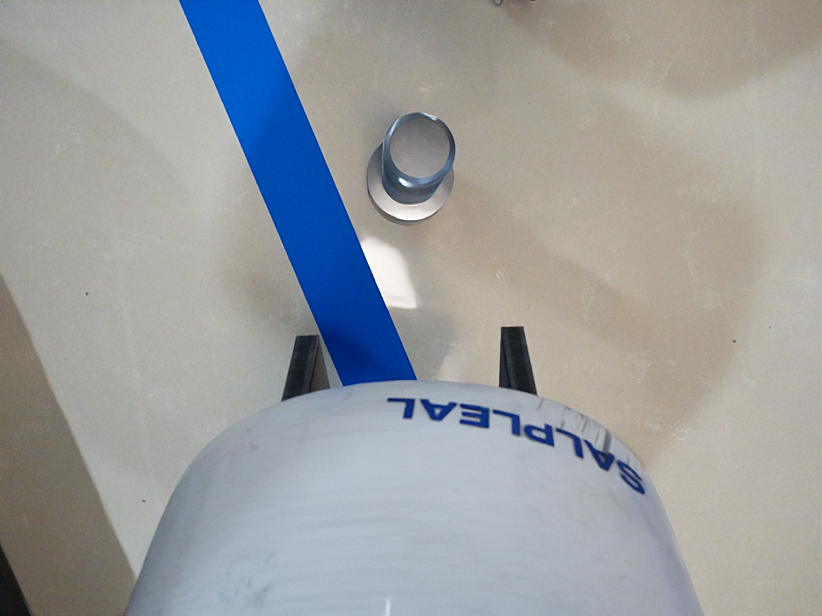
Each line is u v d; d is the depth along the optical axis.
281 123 0.229
